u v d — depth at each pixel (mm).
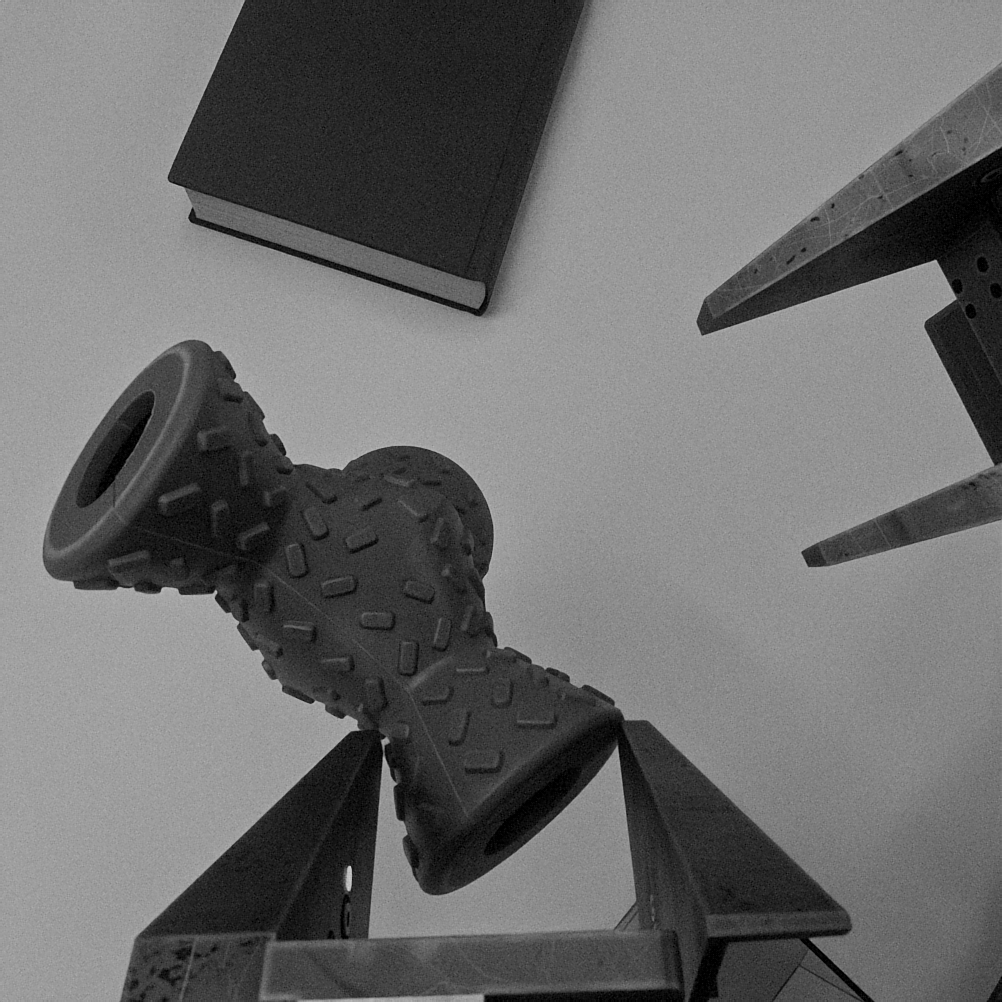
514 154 480
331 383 483
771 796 458
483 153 476
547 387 495
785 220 533
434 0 494
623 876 443
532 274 509
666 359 506
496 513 476
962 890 458
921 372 520
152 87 511
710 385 505
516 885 437
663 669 467
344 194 463
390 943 118
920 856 459
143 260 488
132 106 507
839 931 123
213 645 447
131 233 490
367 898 196
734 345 512
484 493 478
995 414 329
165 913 131
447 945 118
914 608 488
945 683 481
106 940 413
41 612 442
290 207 458
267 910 130
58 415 464
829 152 547
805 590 484
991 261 251
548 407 493
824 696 472
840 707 472
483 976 115
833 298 525
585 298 509
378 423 481
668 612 474
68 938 412
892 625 485
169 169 501
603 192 525
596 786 451
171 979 120
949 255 265
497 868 437
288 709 444
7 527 450
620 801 450
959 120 220
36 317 475
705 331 259
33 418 463
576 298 509
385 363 489
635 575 477
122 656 442
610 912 438
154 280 486
